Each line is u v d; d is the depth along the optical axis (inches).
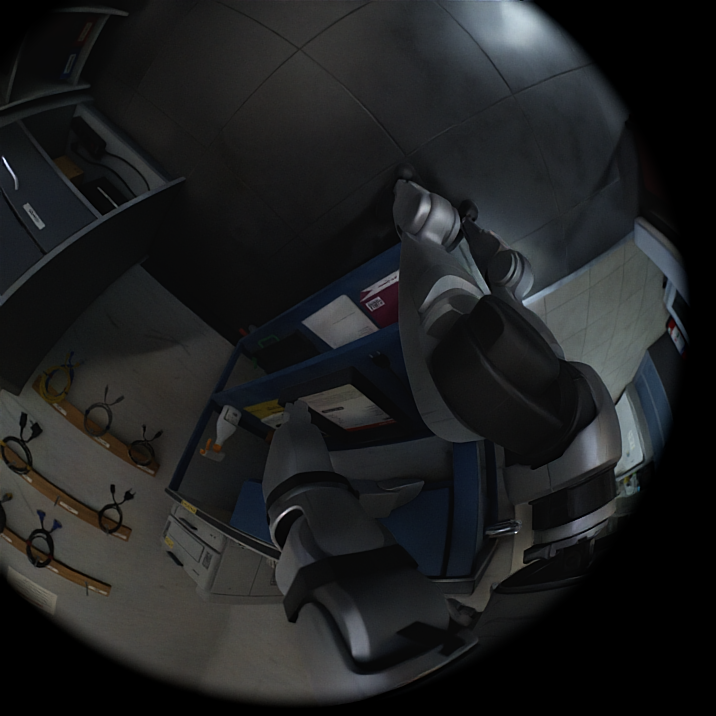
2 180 8.66
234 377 45.57
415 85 15.51
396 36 11.65
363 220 28.66
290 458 5.69
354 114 19.97
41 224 12.86
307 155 24.65
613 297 17.79
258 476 39.02
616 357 23.29
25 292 11.70
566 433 3.19
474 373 4.85
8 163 8.30
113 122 23.13
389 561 2.37
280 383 25.95
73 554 10.64
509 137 15.02
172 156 27.21
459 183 21.58
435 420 5.97
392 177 23.57
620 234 11.51
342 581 2.05
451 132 17.89
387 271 27.34
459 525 5.63
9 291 9.67
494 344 4.50
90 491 18.74
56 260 14.36
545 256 22.07
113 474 22.63
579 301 22.81
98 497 19.12
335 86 18.06
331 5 10.12
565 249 19.68
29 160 11.36
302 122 21.90
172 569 19.32
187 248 38.33
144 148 26.52
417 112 17.72
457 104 15.28
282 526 4.51
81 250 17.86
